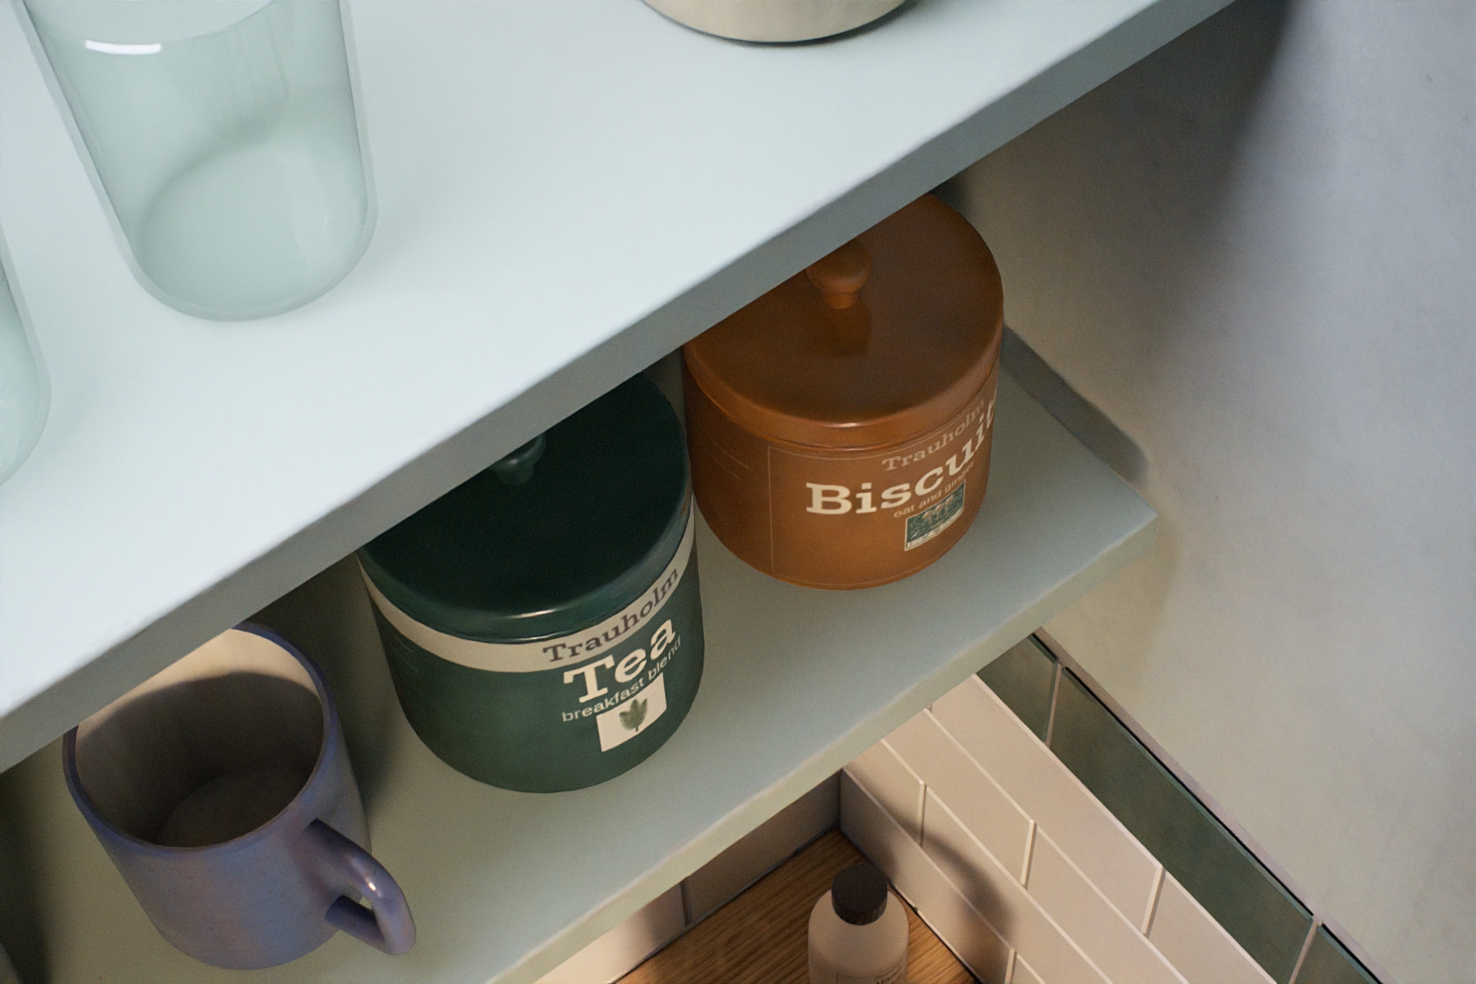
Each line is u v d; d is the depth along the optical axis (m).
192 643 0.573
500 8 0.654
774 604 0.879
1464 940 0.923
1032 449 0.911
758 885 1.431
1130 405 0.913
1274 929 1.038
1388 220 0.724
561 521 0.763
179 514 0.571
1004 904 1.294
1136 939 1.171
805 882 1.431
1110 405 0.925
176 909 0.768
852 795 1.401
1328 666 0.897
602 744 0.820
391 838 0.835
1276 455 0.848
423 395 0.587
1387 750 0.894
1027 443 0.912
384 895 0.742
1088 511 0.895
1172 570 0.956
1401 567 0.821
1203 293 0.830
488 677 0.777
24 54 0.653
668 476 0.770
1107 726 1.065
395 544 0.761
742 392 0.805
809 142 0.625
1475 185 0.682
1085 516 0.894
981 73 0.635
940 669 0.863
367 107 0.637
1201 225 0.808
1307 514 0.852
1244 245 0.794
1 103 0.644
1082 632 1.054
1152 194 0.822
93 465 0.580
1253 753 0.984
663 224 0.612
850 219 0.627
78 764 0.753
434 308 0.601
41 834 0.841
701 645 0.848
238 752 0.835
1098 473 0.904
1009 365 0.975
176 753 0.820
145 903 0.782
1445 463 0.767
